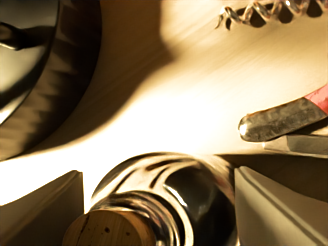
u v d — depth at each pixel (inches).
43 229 3.09
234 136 7.10
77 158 7.72
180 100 7.37
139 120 7.51
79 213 4.14
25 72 6.63
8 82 6.69
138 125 7.51
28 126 7.18
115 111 7.63
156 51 7.56
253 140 6.60
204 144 7.20
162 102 7.44
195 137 7.25
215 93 7.24
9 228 2.65
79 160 7.71
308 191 6.75
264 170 6.93
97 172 7.61
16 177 7.98
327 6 6.60
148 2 7.68
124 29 7.74
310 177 6.76
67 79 7.18
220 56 7.28
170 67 7.47
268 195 3.33
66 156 7.78
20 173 7.97
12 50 6.72
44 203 3.23
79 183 4.17
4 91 6.69
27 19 6.71
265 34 7.13
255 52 7.14
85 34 7.31
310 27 6.97
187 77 7.38
